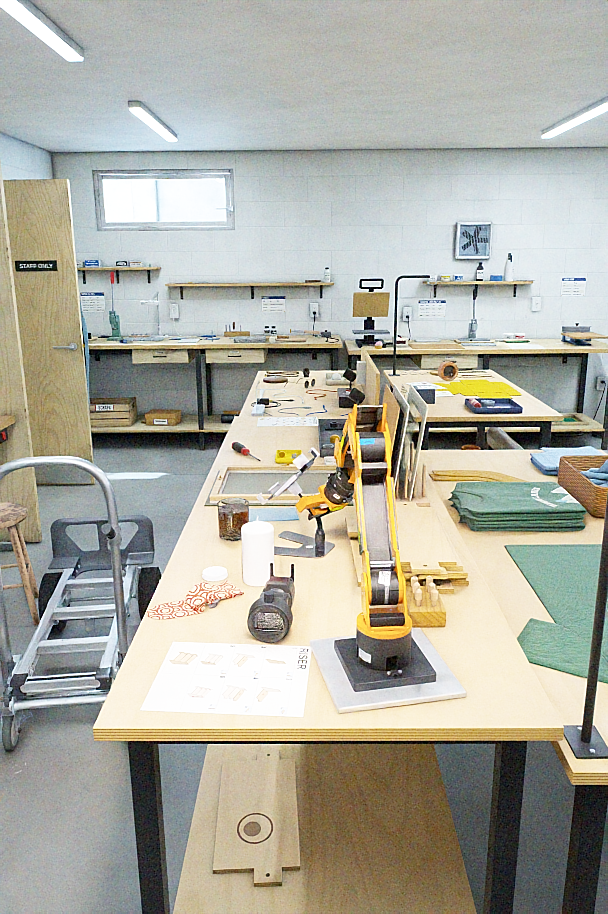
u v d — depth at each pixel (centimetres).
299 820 171.4
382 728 110.1
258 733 110.4
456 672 124.3
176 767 233.3
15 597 350.5
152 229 625.7
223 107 428.2
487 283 616.8
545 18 269.8
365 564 123.3
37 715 260.3
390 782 183.5
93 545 412.6
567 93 397.8
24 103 412.5
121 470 556.2
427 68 341.5
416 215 617.9
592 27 281.1
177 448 618.2
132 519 326.2
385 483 131.9
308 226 621.1
